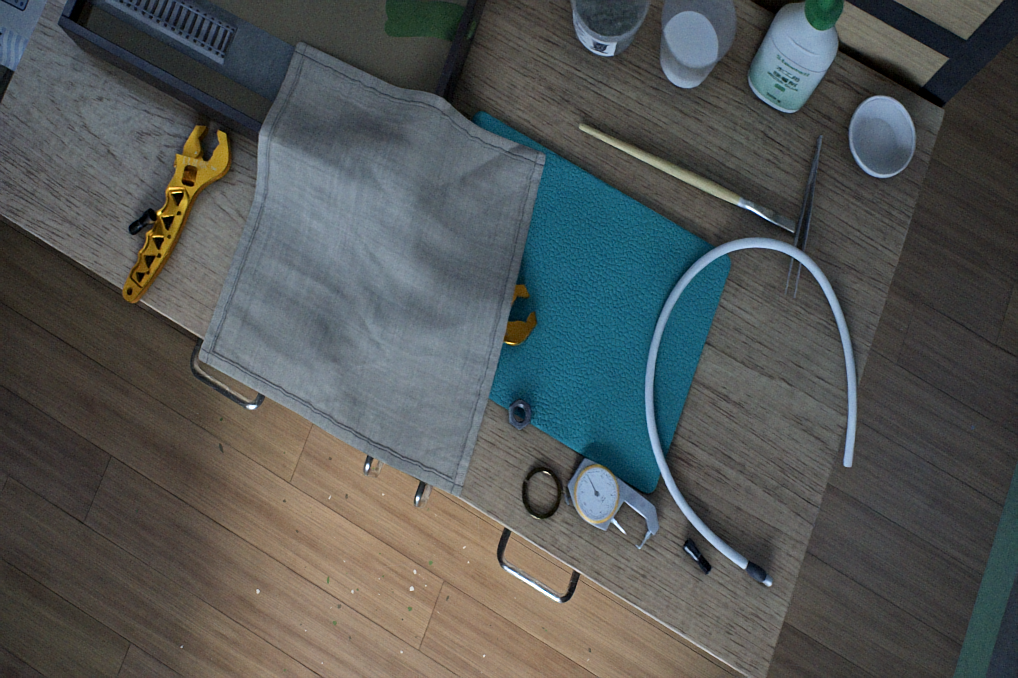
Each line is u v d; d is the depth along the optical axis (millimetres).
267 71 765
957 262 1535
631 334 758
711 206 775
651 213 771
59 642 1461
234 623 1464
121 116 786
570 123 784
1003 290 1529
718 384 756
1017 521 1481
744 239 761
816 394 755
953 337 1519
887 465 1493
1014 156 1558
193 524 1483
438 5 772
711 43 777
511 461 748
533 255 766
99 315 1527
